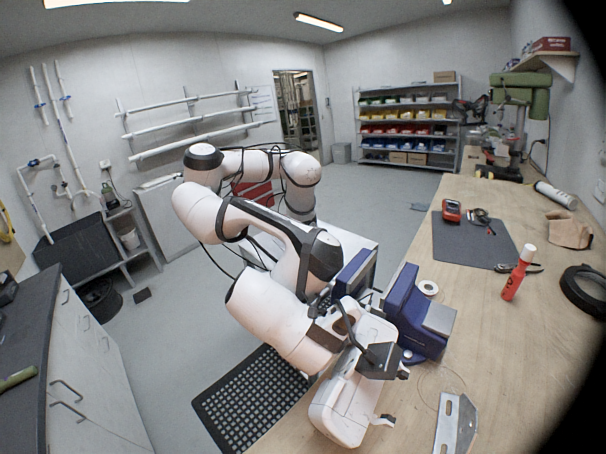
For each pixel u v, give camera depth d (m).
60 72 1.636
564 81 0.582
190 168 0.542
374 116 3.618
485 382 0.229
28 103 1.522
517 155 0.920
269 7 2.095
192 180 0.563
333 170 4.384
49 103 1.654
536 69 0.932
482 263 0.458
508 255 0.440
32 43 1.300
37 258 1.473
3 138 1.442
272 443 0.263
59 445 0.307
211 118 2.865
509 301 0.333
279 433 0.276
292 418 0.296
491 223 0.583
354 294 0.435
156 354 1.358
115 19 1.558
